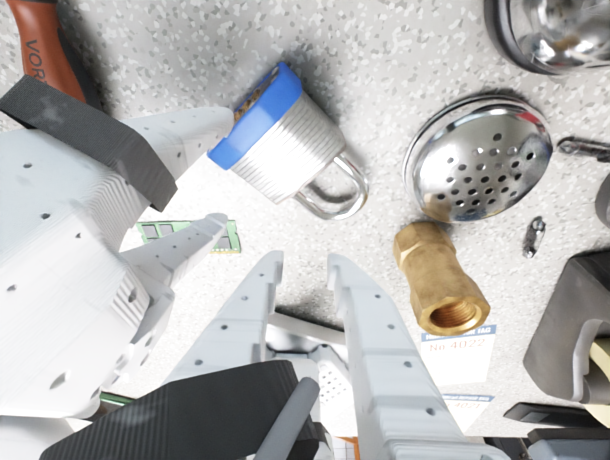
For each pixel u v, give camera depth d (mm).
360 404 69
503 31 130
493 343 290
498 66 149
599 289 199
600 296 199
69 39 148
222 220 157
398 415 57
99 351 72
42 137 66
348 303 86
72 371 66
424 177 166
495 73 151
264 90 136
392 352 69
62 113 63
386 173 186
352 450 3049
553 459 321
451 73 151
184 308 271
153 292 105
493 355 302
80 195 59
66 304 61
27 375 56
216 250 224
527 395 347
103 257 65
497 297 250
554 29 113
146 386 364
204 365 64
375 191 193
